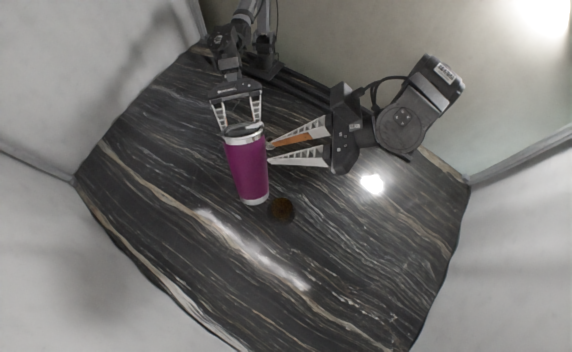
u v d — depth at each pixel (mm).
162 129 831
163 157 788
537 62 328
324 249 678
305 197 737
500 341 273
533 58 331
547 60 299
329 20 748
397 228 697
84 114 687
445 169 773
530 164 440
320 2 695
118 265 559
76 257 418
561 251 234
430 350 467
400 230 694
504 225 469
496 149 665
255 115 491
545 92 359
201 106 867
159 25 771
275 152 793
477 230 590
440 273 634
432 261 651
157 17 736
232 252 674
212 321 596
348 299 621
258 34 745
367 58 799
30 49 362
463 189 743
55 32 407
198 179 758
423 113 192
